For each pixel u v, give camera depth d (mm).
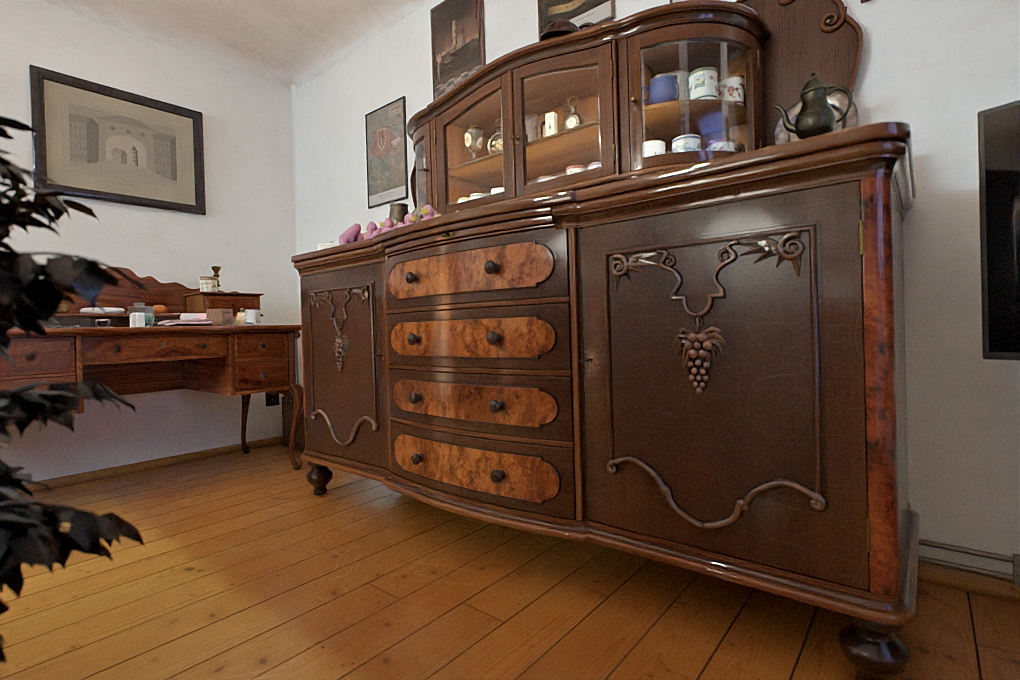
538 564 1508
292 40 2994
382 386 1834
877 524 909
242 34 2920
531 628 1189
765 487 1010
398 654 1107
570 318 1301
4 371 1804
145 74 2769
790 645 1099
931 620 1175
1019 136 987
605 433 1256
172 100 2867
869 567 979
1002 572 1264
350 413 1964
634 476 1209
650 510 1185
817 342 953
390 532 1780
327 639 1168
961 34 1287
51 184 2444
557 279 1306
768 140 1548
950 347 1316
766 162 991
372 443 1882
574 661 1067
